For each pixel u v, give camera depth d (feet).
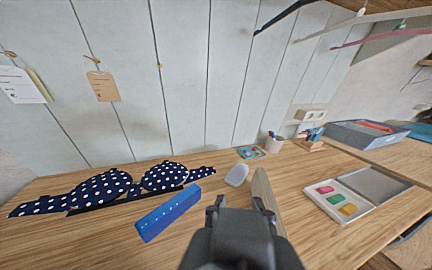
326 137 2.404
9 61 0.751
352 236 0.881
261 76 1.354
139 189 1.125
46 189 1.082
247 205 1.050
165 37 0.919
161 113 1.230
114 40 0.843
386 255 1.952
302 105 1.919
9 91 0.754
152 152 1.456
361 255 0.787
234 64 1.189
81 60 0.847
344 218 0.987
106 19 0.781
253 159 1.638
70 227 0.838
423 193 1.272
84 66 0.833
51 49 0.777
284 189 1.222
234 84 1.305
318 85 1.714
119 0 0.755
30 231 0.806
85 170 1.305
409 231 2.043
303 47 1.320
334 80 1.760
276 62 1.318
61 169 1.224
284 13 0.773
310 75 1.568
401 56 2.022
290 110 1.895
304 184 1.295
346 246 0.826
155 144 1.408
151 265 0.695
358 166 1.624
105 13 0.766
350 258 0.770
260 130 1.855
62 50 0.794
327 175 1.437
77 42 0.796
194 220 0.920
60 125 1.025
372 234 0.900
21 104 0.874
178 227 0.873
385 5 1.152
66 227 0.836
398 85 2.521
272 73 1.377
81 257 0.709
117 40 0.848
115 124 1.149
